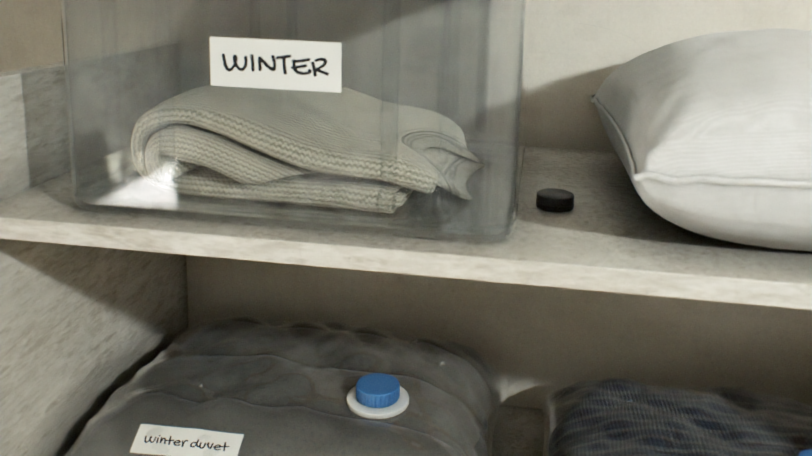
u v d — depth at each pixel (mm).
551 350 954
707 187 528
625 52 870
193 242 585
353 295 980
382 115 772
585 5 866
